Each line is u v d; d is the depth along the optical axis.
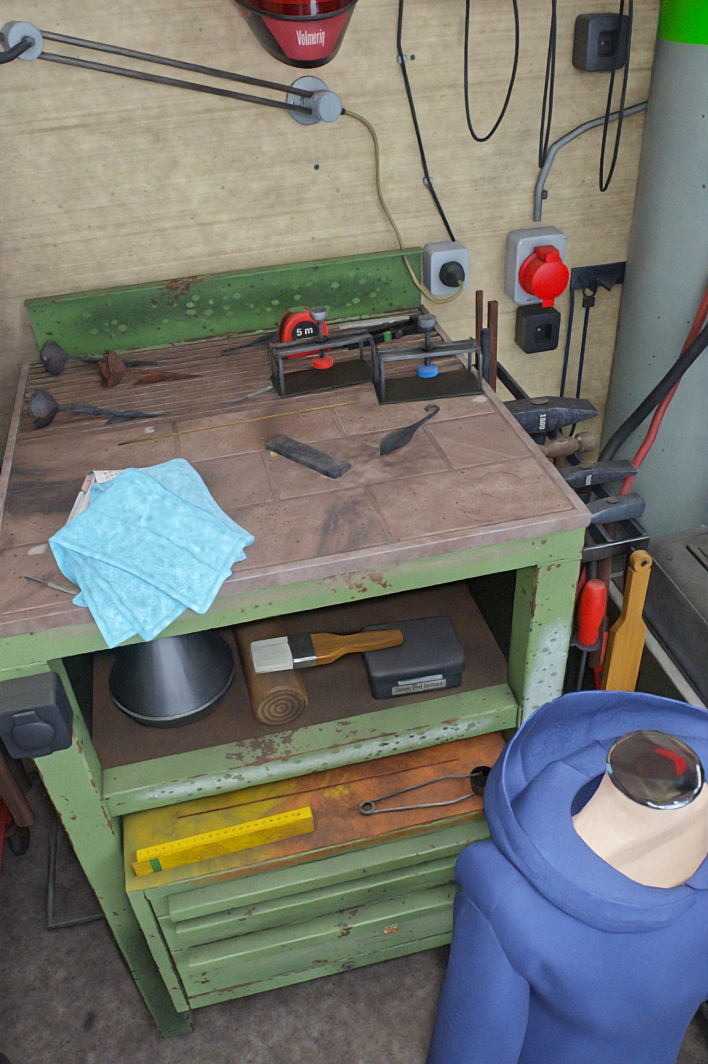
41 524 0.974
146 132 1.203
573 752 0.728
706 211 1.193
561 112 1.322
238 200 1.289
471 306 1.486
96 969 1.541
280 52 0.986
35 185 1.210
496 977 0.648
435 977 1.500
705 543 1.203
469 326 1.508
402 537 0.918
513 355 1.564
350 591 0.923
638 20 1.265
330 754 1.089
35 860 1.730
